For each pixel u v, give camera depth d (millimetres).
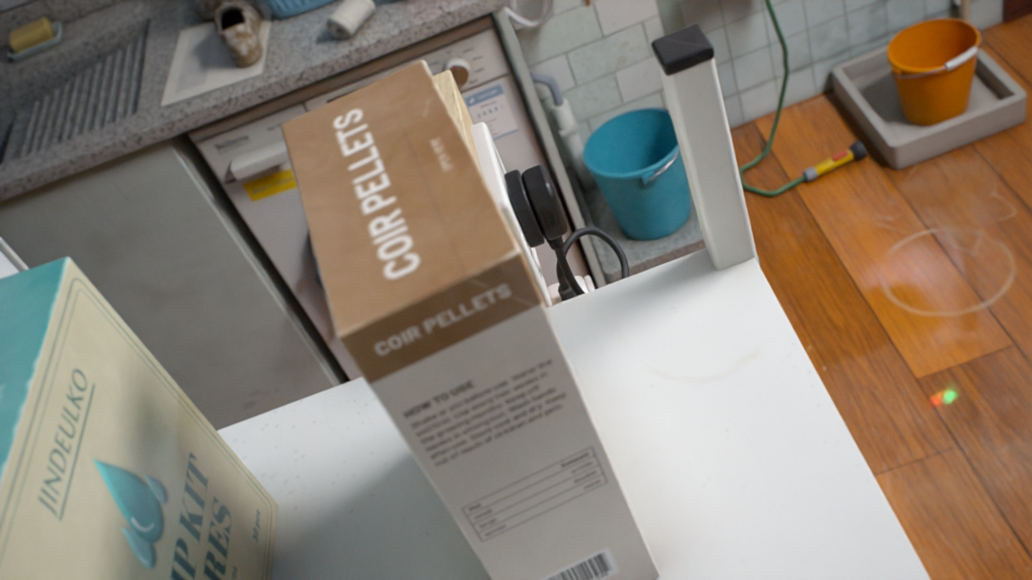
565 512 401
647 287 562
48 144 2171
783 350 506
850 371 2259
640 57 2717
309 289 2309
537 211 595
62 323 404
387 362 329
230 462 502
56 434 379
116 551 393
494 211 335
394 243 340
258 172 2100
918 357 2231
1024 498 1957
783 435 474
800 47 2799
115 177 2030
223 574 464
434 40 1984
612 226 2748
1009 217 2411
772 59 2807
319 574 501
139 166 2024
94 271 2157
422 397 343
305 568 506
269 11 2124
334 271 339
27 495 355
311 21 2049
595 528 412
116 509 401
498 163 630
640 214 2590
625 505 409
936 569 1916
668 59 470
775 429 477
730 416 490
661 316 545
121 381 431
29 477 358
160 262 2171
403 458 534
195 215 2114
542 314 336
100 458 401
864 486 445
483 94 2077
